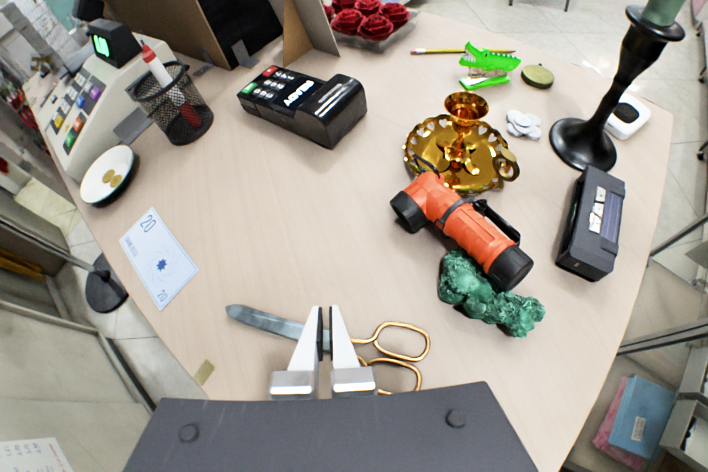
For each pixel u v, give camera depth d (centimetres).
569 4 214.5
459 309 28.0
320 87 35.6
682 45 184.1
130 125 44.7
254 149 39.6
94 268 125.3
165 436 7.7
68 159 38.7
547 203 31.8
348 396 10.6
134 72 40.5
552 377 24.2
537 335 26.0
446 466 7.2
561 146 34.1
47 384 67.2
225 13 41.8
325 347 27.0
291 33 44.0
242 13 44.1
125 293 130.4
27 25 55.5
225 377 27.1
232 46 46.4
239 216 35.0
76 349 92.7
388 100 41.0
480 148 35.7
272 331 27.9
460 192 33.4
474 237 25.0
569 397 23.2
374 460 7.5
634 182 31.7
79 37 72.2
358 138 38.3
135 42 39.2
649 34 18.7
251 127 41.6
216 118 43.7
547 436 22.1
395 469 7.2
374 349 27.2
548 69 41.9
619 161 33.3
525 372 24.8
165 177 39.6
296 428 8.5
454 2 220.4
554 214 31.1
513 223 31.2
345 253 31.6
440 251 30.7
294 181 36.4
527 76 39.7
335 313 16.6
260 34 49.4
